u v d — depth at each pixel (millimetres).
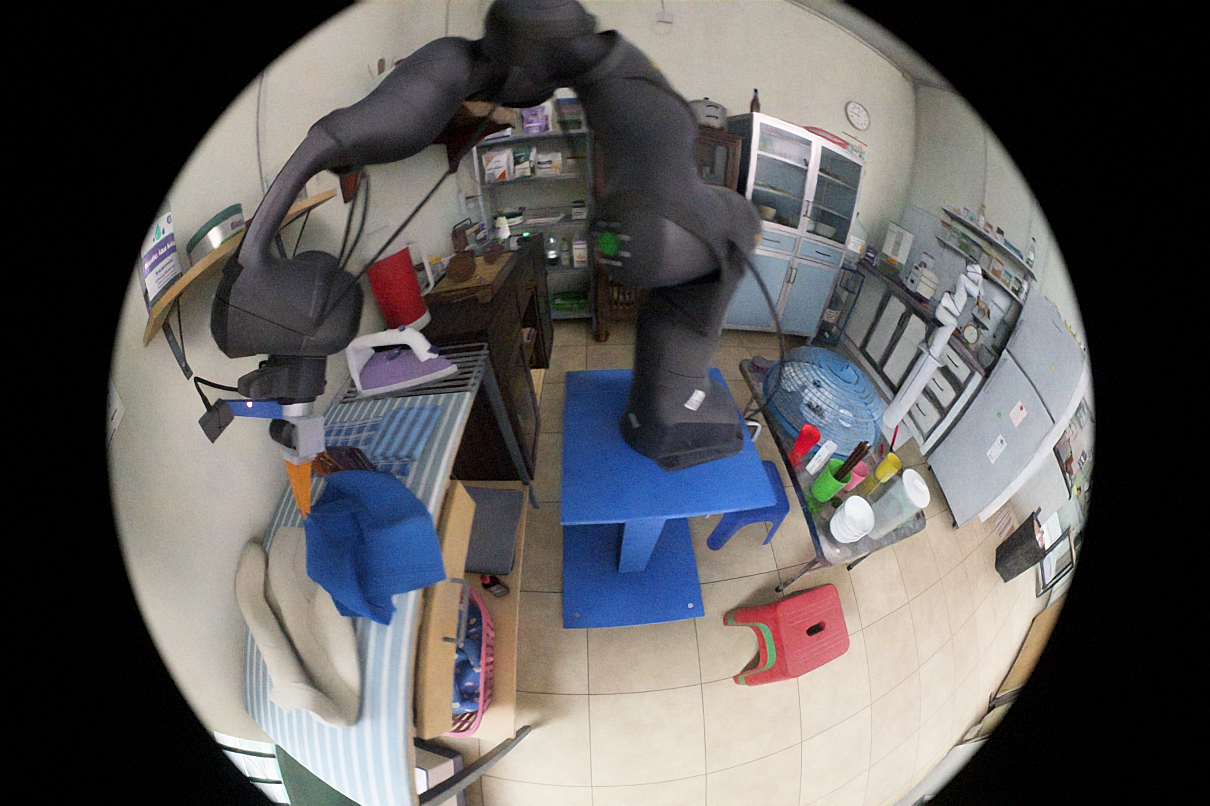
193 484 162
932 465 1210
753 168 1169
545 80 188
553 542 1192
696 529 1214
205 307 161
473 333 728
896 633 729
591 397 585
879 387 1858
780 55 595
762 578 1047
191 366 154
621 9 490
